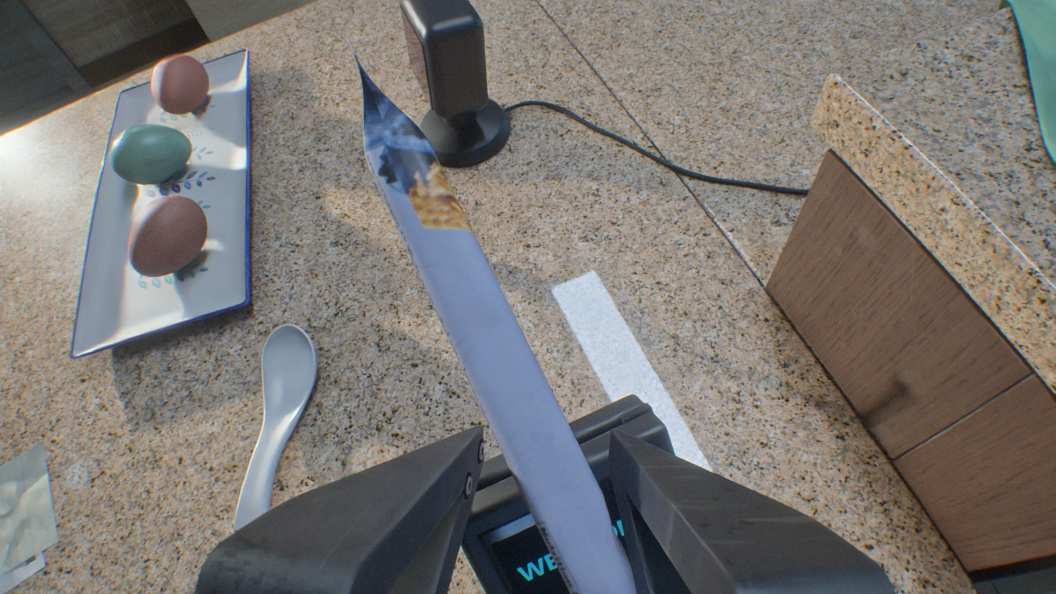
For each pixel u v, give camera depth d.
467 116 0.526
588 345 0.432
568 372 0.423
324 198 0.537
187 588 0.370
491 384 0.123
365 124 0.138
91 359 0.474
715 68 0.571
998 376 0.255
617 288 0.454
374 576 0.073
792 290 0.405
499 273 0.473
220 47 0.690
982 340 0.257
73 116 0.660
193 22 2.228
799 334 0.420
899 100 0.273
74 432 0.439
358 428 0.417
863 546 0.341
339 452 0.410
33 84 2.199
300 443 0.416
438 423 0.413
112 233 0.536
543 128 0.551
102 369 0.467
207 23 1.793
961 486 0.307
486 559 0.196
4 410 0.457
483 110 0.545
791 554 0.071
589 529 0.117
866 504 0.353
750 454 0.378
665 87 0.563
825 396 0.392
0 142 0.657
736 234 0.467
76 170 0.606
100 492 0.411
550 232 0.488
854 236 0.319
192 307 0.481
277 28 0.695
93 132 0.637
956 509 0.318
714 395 0.402
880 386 0.349
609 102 0.560
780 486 0.365
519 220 0.498
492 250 0.485
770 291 0.435
